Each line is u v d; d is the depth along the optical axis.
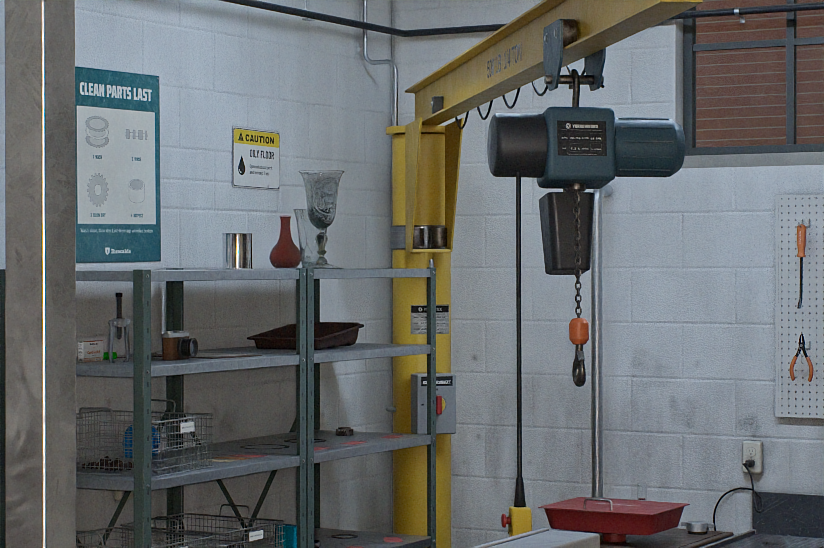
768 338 7.190
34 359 1.566
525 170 4.802
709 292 7.299
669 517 6.908
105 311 6.357
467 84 6.452
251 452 6.468
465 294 7.790
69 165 1.587
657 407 7.400
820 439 7.099
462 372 7.801
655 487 7.407
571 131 4.789
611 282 7.488
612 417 7.489
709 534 7.148
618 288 7.475
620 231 7.469
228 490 6.955
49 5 1.566
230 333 6.966
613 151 4.799
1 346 5.858
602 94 7.503
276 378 7.220
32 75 1.565
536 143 4.772
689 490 7.342
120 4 6.425
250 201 7.073
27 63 1.568
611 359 7.490
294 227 7.324
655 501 7.110
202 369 5.859
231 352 6.514
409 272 6.936
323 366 7.500
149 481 5.631
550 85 4.889
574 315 7.563
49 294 1.566
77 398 6.236
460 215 7.801
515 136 4.767
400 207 7.466
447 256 7.489
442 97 6.964
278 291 7.232
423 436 7.035
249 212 7.070
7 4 1.577
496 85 5.747
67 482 1.586
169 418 6.073
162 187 6.620
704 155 7.306
